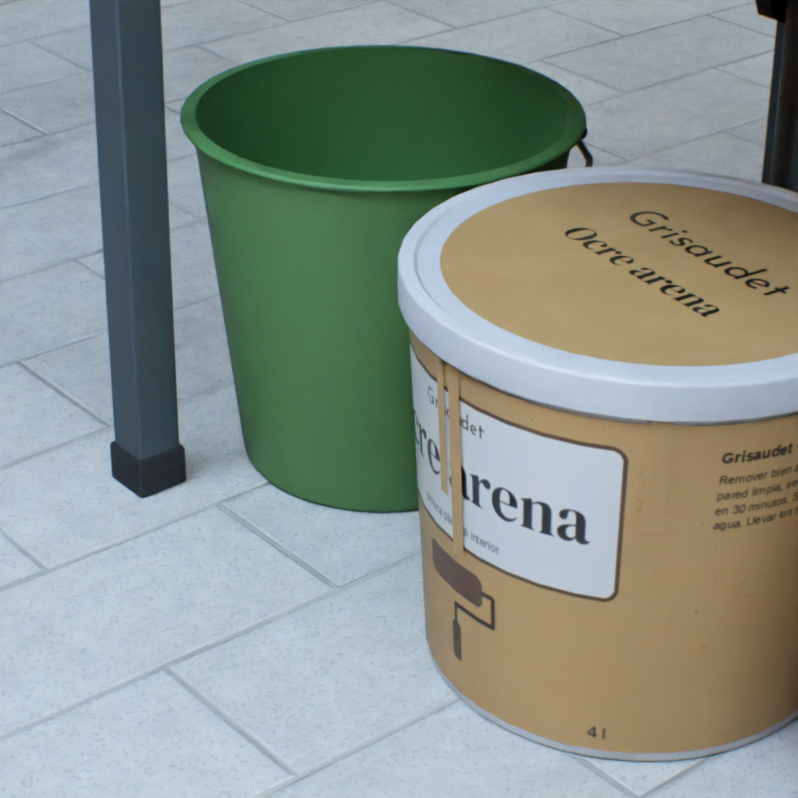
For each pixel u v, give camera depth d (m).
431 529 0.867
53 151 1.454
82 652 0.918
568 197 0.905
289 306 0.967
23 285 1.257
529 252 0.852
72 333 1.199
